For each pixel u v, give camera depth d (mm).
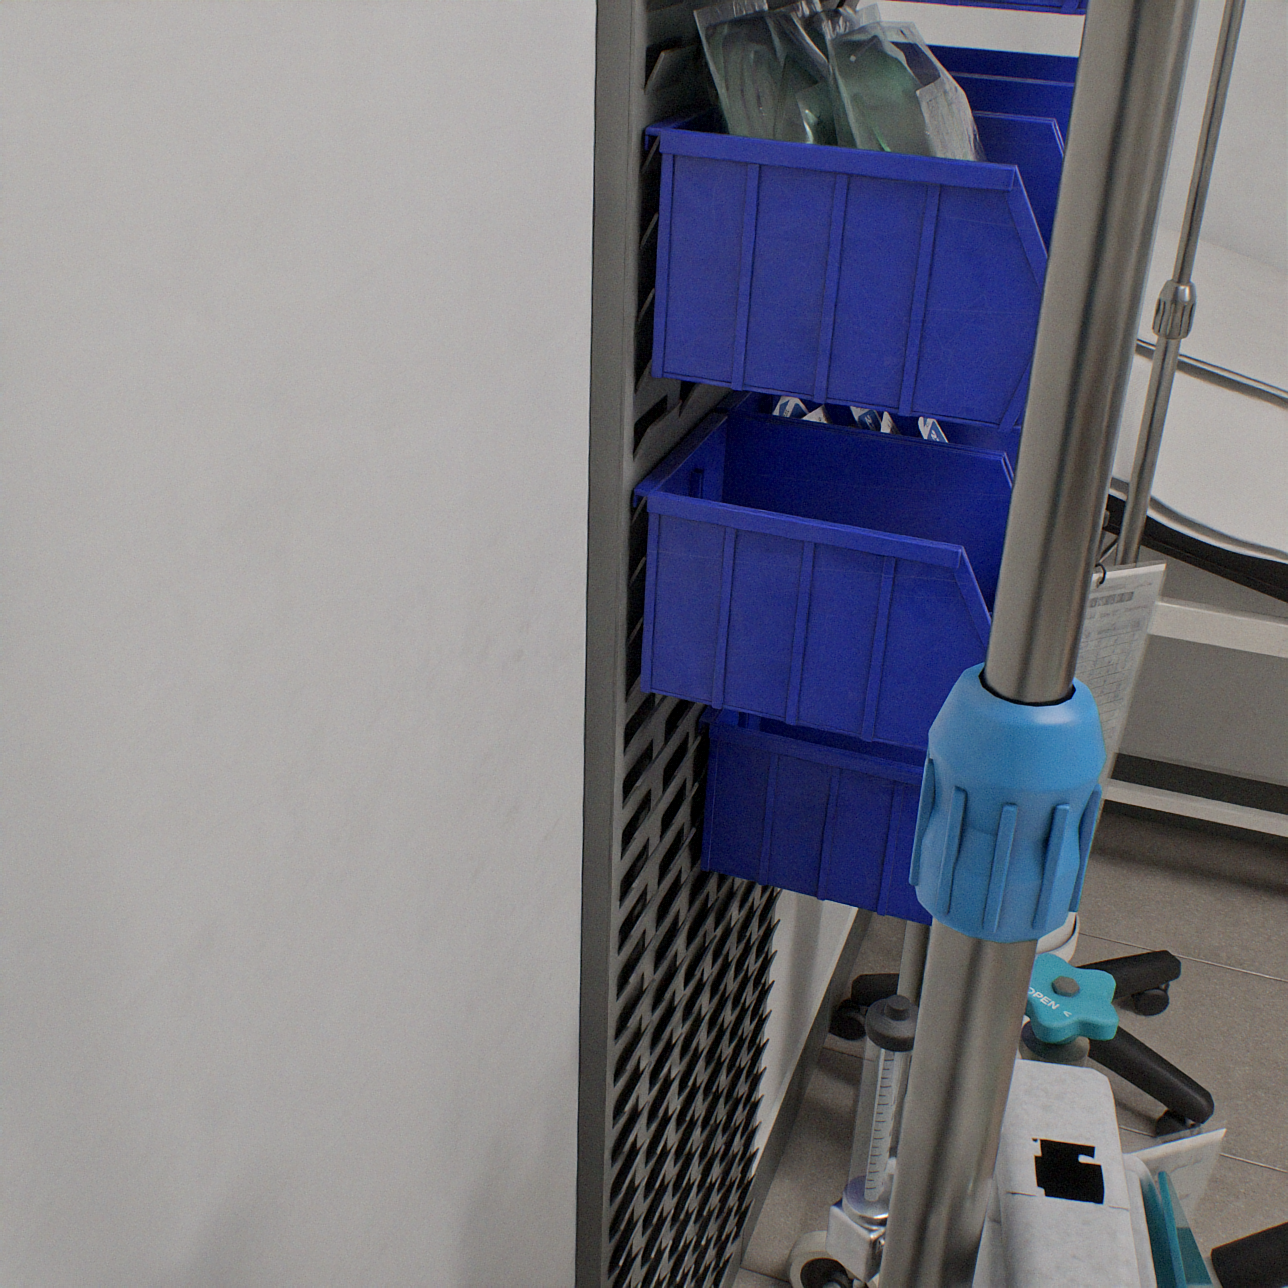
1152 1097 2057
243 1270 618
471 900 779
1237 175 2166
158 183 441
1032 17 2169
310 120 508
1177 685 2523
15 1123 460
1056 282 291
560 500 792
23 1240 474
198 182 458
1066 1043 817
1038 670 324
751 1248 1816
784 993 1765
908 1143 394
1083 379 294
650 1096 1143
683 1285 1372
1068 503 306
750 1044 1511
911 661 817
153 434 460
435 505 653
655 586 850
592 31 717
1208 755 2557
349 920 650
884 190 716
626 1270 1172
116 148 421
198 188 459
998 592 326
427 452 636
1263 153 2142
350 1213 708
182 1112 550
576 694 873
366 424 583
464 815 749
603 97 732
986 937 346
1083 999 804
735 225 748
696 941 1192
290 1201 647
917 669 818
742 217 745
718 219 750
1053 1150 444
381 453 599
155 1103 532
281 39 484
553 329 740
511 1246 953
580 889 950
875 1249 735
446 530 668
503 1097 885
